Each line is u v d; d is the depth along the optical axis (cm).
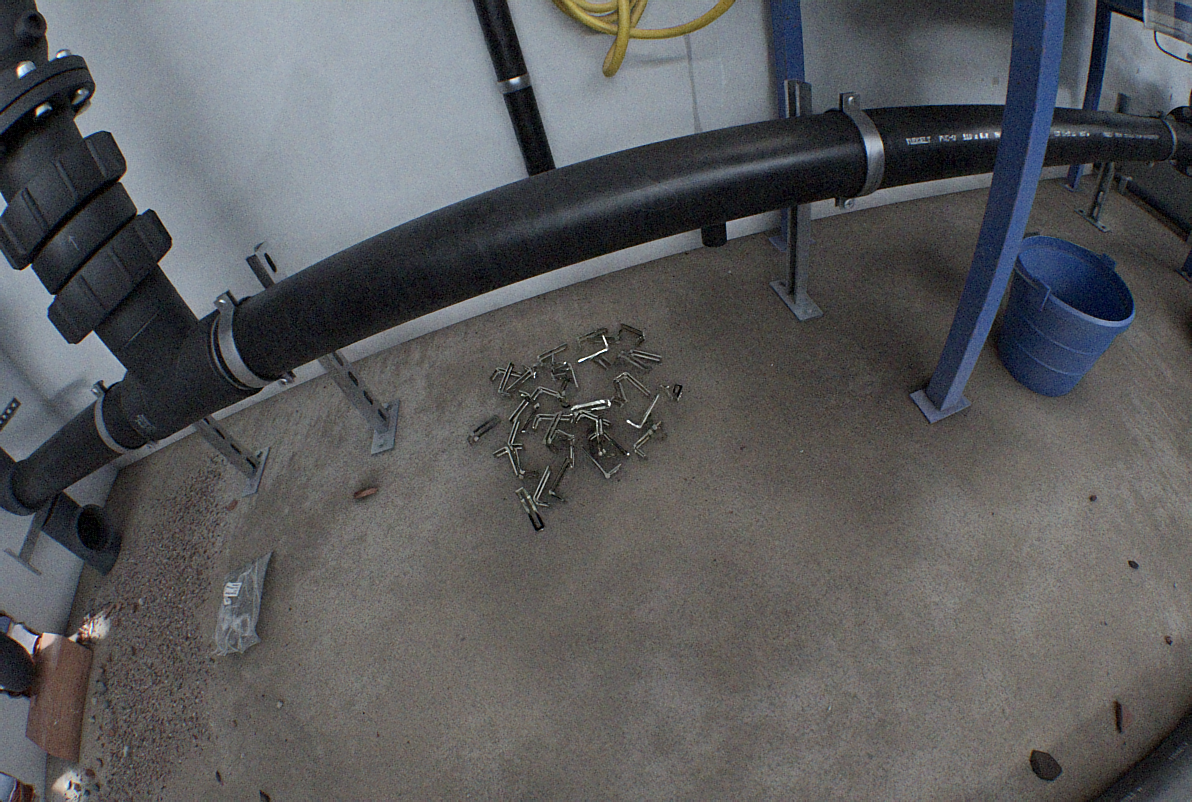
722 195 46.1
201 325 43.7
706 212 47.4
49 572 58.0
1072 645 33.2
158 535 74.1
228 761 39.9
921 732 34.3
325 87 58.3
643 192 44.7
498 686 47.7
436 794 38.7
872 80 77.0
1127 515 39.5
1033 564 41.7
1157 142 46.8
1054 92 25.6
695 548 55.6
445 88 65.3
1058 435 51.4
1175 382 47.9
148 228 35.2
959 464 53.9
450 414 80.2
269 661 52.0
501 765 41.0
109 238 30.3
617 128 77.8
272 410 94.5
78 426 43.2
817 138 44.7
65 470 44.4
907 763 32.5
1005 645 37.0
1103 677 28.7
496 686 47.7
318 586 60.5
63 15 22.4
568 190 44.3
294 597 59.6
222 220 66.8
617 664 47.7
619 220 45.8
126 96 41.5
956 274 79.1
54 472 43.7
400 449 76.9
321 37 52.0
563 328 89.8
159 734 41.3
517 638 51.7
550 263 48.3
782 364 72.7
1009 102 29.5
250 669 51.1
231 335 43.2
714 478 61.8
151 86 43.2
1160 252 70.3
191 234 65.7
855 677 40.7
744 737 39.4
